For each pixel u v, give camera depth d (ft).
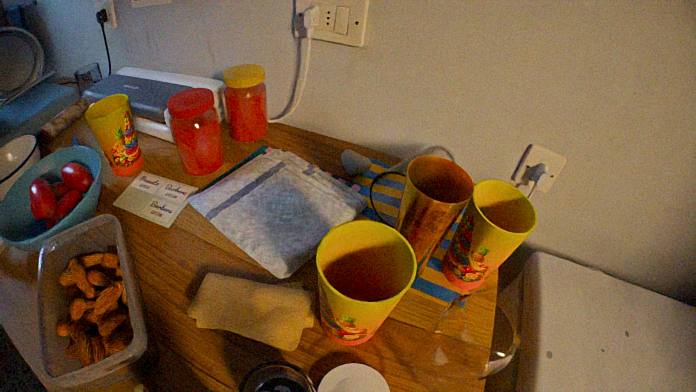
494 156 1.584
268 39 1.611
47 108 1.659
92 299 0.937
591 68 1.043
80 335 0.726
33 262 1.015
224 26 1.634
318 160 1.713
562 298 1.289
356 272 1.054
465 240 1.056
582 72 1.079
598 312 1.220
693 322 1.096
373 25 1.367
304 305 1.046
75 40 2.169
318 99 1.779
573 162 1.383
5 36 1.426
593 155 1.299
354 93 1.668
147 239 1.232
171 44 1.852
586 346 1.088
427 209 0.906
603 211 1.462
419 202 0.910
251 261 1.229
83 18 1.932
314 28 1.454
